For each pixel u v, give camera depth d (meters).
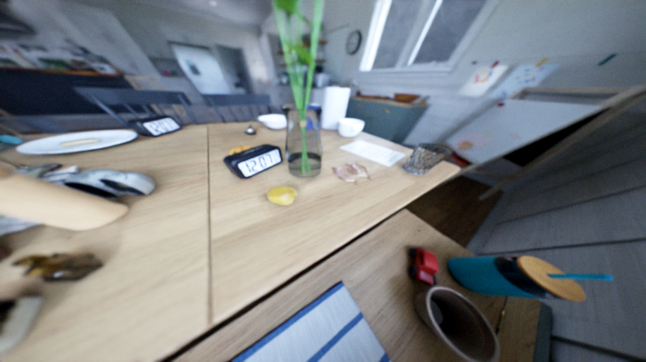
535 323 0.306
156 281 0.147
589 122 0.656
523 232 0.667
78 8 2.549
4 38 2.655
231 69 6.415
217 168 0.338
